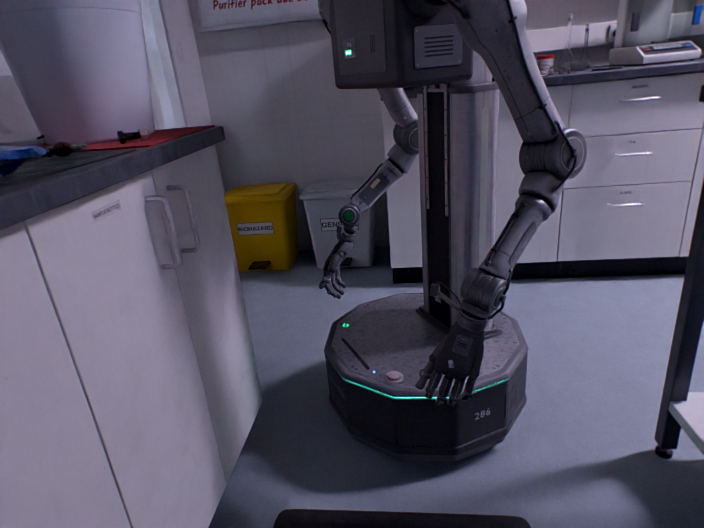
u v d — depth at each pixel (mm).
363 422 1299
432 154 1283
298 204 2885
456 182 1214
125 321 775
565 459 1278
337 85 1264
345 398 1315
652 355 1668
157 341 868
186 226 995
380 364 1301
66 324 646
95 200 714
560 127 965
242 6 2497
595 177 2038
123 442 759
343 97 2623
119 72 932
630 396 1484
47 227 620
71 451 647
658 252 2130
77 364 664
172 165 948
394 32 949
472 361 1018
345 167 2769
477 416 1223
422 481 1251
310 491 1253
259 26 2530
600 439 1333
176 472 918
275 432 1472
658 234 2100
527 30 2408
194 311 1016
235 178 2867
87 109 920
